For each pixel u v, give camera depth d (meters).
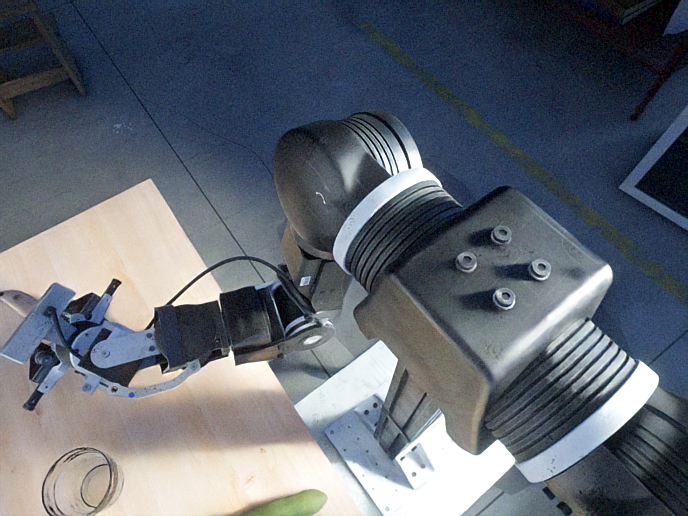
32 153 1.983
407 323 0.294
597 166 1.867
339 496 0.648
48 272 0.835
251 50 2.274
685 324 1.536
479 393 0.260
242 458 0.675
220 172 1.904
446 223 0.292
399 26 2.334
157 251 0.851
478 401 0.269
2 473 0.674
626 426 0.267
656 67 1.792
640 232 1.712
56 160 1.960
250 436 0.690
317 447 0.680
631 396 0.249
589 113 2.010
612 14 1.903
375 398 0.966
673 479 0.236
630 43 1.864
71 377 0.740
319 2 2.449
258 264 1.689
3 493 0.661
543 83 2.107
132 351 0.471
